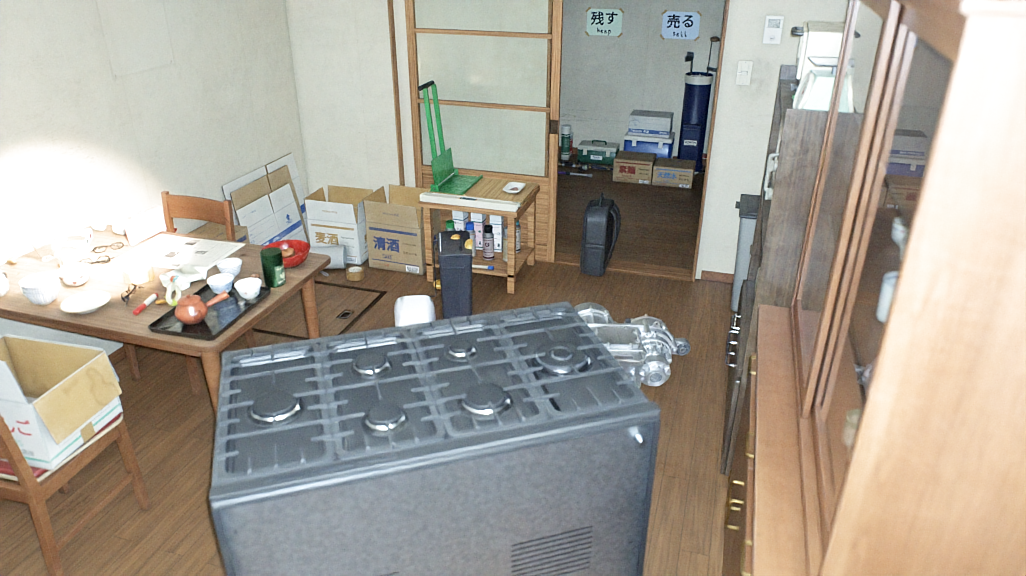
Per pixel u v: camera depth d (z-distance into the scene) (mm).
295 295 4202
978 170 890
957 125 877
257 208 4363
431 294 4216
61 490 2722
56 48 3009
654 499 2716
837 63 2157
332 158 4830
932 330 991
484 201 4024
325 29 4452
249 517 1515
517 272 4231
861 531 1162
